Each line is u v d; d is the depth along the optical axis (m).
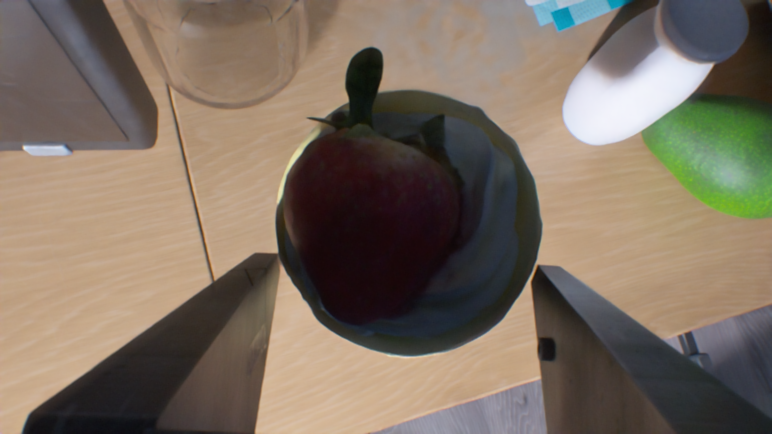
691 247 0.338
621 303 0.326
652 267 0.333
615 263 0.331
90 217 0.301
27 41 0.146
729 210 0.316
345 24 0.342
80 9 0.143
